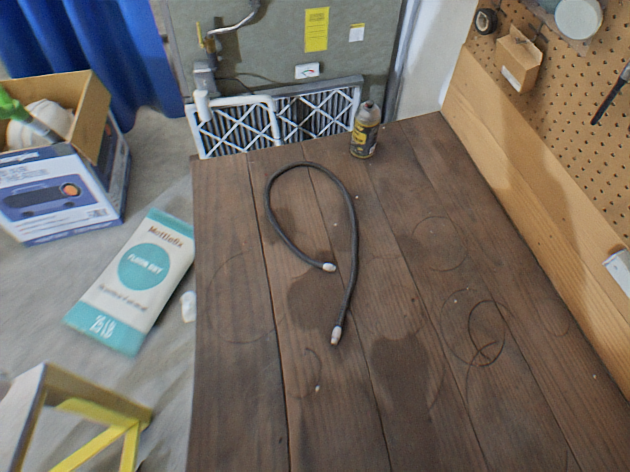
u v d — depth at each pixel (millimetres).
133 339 1155
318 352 581
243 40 1130
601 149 591
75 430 1032
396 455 494
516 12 776
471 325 638
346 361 574
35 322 1202
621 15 542
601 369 599
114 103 1699
